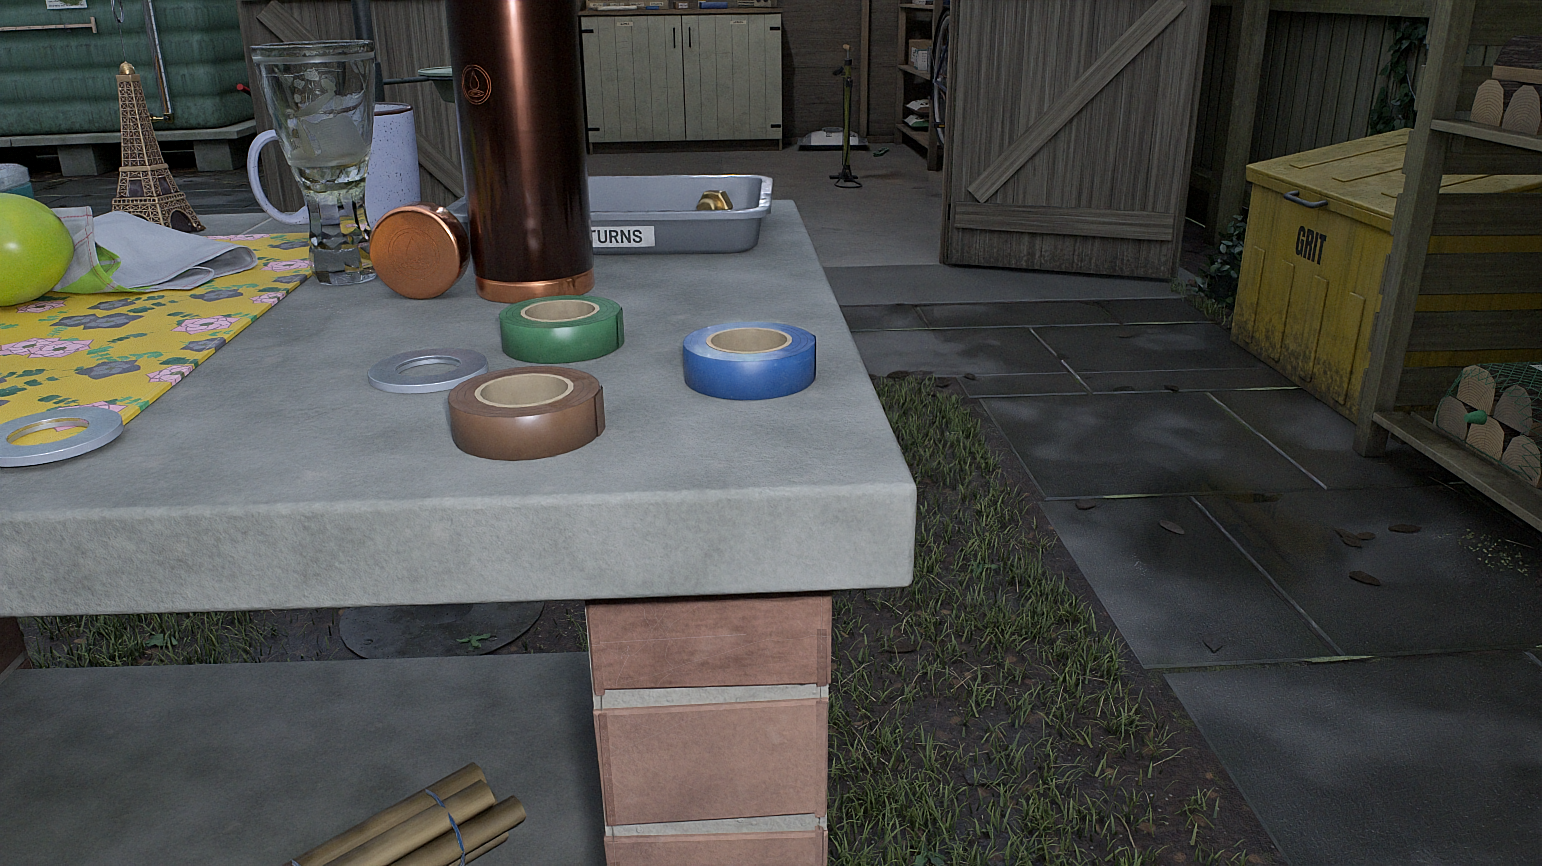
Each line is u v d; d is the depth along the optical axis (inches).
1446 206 88.55
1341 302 103.42
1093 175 148.52
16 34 247.95
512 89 23.44
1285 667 65.53
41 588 15.63
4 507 15.38
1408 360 98.79
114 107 255.94
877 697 63.32
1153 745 57.70
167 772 35.06
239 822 32.93
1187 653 67.03
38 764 35.35
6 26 246.77
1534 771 56.11
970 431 99.38
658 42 265.14
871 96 287.29
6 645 39.85
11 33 247.57
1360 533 81.12
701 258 29.39
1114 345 125.17
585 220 25.59
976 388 111.95
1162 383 112.95
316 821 33.00
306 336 23.08
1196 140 189.52
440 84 62.81
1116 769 56.27
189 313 24.48
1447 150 86.76
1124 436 99.71
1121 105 144.13
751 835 20.24
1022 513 85.02
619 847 20.11
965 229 156.86
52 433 17.73
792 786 19.81
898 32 276.79
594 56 265.43
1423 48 126.94
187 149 298.44
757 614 18.39
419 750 36.19
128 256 28.23
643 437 17.65
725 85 269.96
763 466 16.54
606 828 20.07
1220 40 178.80
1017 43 145.47
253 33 128.10
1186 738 59.40
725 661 18.70
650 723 19.09
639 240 29.46
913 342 126.65
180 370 20.70
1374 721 60.45
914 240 177.26
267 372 20.89
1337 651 67.11
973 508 86.26
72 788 34.27
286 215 31.34
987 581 74.26
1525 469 79.28
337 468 16.60
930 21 281.01
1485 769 56.40
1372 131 136.50
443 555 15.83
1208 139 184.83
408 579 15.94
